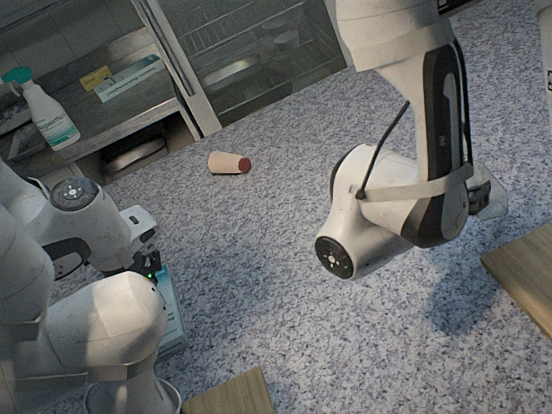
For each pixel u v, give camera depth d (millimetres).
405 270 1162
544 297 978
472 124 1440
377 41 680
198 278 1382
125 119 1941
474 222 1191
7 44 2349
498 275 1046
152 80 2124
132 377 769
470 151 740
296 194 1491
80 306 742
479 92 1533
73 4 2334
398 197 759
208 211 1580
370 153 812
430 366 982
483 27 1785
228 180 1662
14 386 708
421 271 1145
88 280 1544
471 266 1109
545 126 1334
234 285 1316
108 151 2331
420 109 697
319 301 1185
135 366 763
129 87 2146
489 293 1048
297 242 1348
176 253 1490
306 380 1052
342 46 2037
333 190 840
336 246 813
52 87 2452
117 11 2383
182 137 2312
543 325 940
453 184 732
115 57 2451
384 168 788
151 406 819
